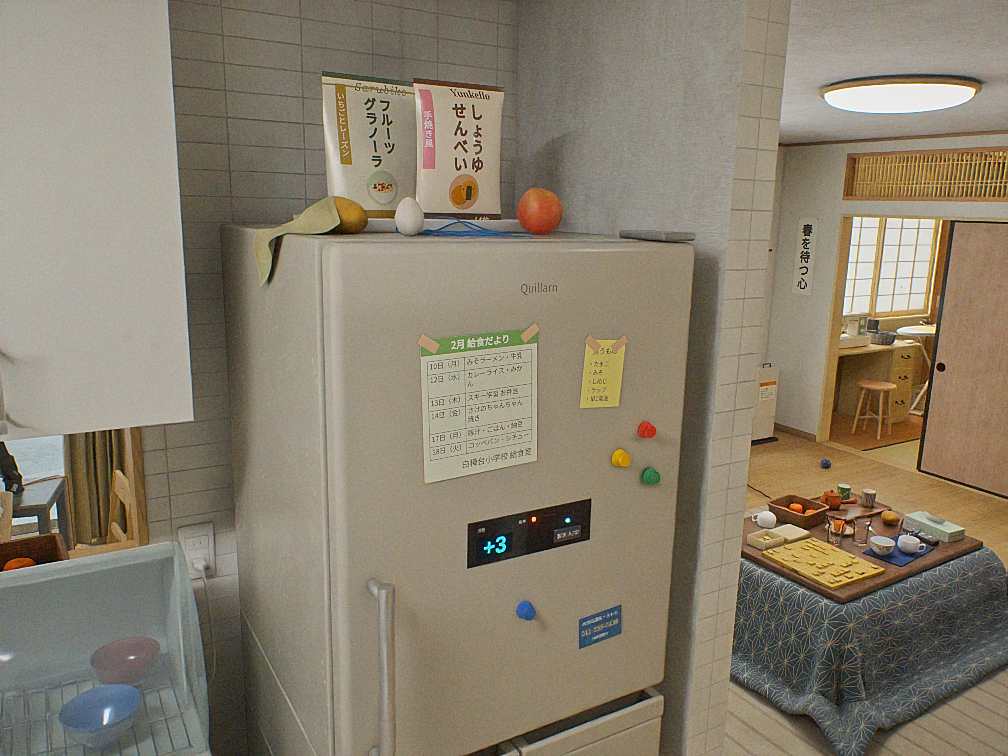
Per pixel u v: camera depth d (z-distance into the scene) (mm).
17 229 1101
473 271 1061
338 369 992
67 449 4067
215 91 1515
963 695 3119
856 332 6890
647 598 1357
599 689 1340
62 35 1085
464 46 1757
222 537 1689
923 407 7629
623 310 1207
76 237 1140
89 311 1166
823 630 3009
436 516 1106
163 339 1226
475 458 1119
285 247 1131
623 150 1537
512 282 1096
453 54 1747
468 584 1157
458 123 1379
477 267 1063
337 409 1004
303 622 1231
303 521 1178
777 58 1305
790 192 6537
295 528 1222
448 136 1374
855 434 6787
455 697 1184
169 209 1195
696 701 1518
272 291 1215
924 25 2343
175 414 1257
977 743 2837
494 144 1424
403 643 1118
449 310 1054
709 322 1380
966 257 5400
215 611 1713
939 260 7945
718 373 1376
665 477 1323
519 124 1849
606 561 1291
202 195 1538
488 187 1433
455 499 1116
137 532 1610
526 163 1838
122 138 1145
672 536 1361
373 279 990
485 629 1189
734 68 1282
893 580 3221
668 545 1359
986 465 5408
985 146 5181
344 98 1394
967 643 3352
